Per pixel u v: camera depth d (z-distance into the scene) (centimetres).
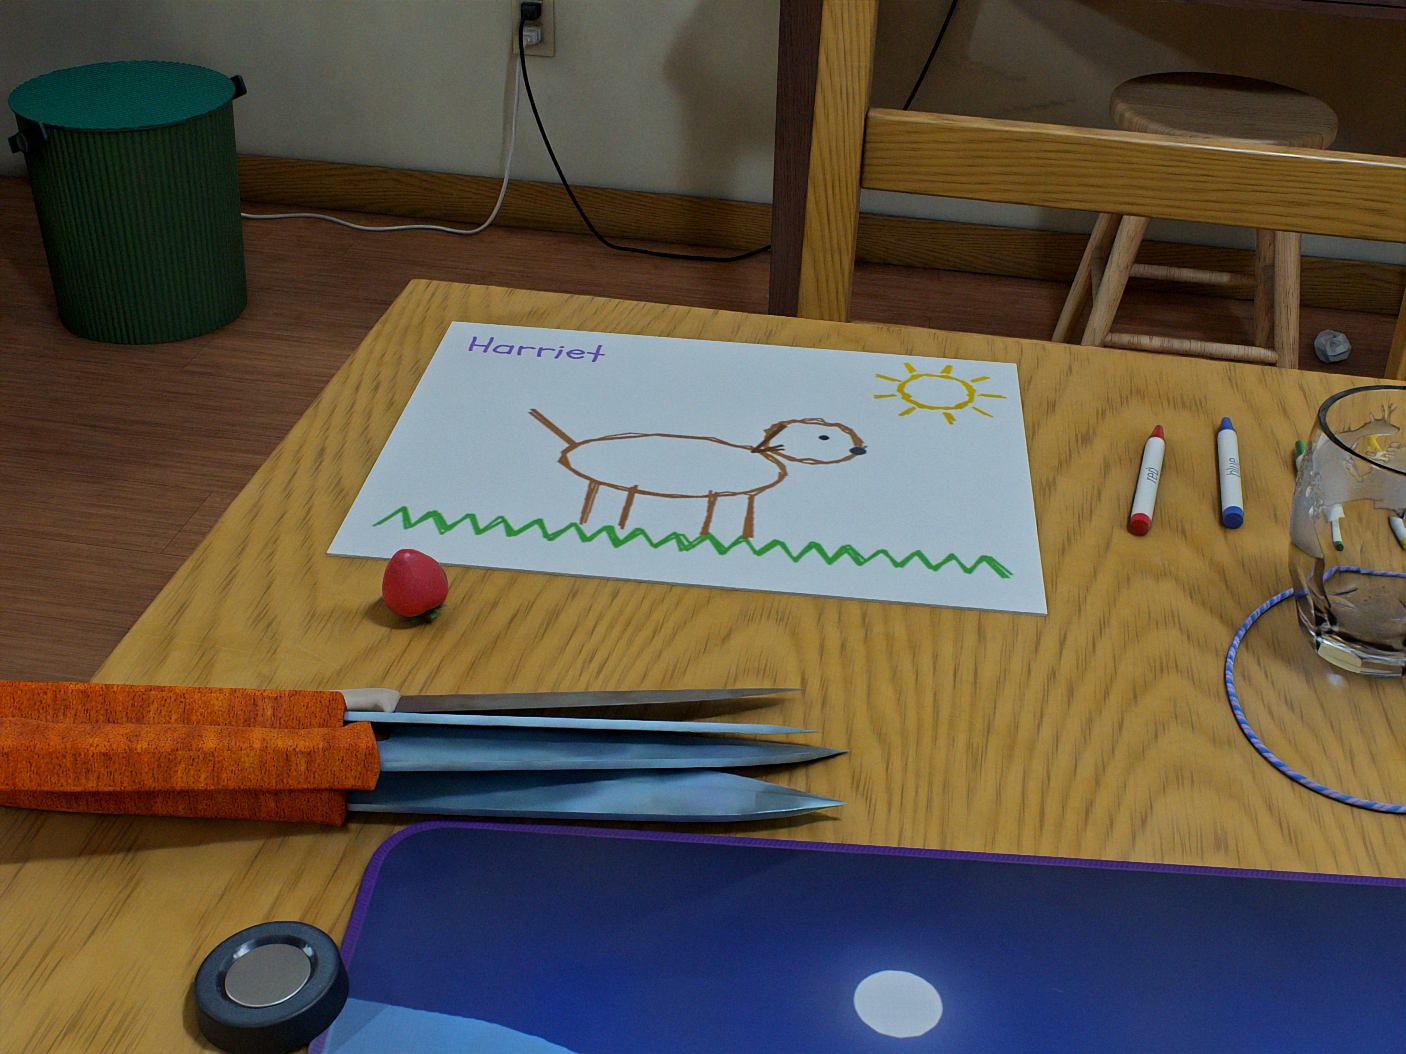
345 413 76.0
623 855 52.0
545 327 84.4
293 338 255.1
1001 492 71.9
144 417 232.5
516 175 291.4
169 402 236.5
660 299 271.8
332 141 293.9
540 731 56.0
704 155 283.8
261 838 52.4
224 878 50.9
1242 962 49.1
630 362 81.1
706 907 50.2
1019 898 51.0
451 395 77.6
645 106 281.2
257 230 290.3
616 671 60.4
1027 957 48.9
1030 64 267.0
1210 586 66.5
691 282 277.9
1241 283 246.4
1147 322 270.9
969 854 52.6
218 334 255.3
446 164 292.5
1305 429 78.0
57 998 46.7
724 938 49.2
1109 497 72.1
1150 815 54.8
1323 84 261.0
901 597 64.8
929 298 275.8
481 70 282.7
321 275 275.2
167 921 49.3
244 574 64.8
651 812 52.8
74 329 253.7
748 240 289.1
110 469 220.3
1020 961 48.8
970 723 58.6
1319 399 80.7
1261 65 261.1
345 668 60.0
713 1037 46.0
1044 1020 46.9
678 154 284.5
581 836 52.6
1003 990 47.8
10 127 303.0
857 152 105.8
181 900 50.0
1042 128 104.1
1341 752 57.9
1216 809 55.2
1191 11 258.7
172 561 202.5
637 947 48.8
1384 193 101.9
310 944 47.0
